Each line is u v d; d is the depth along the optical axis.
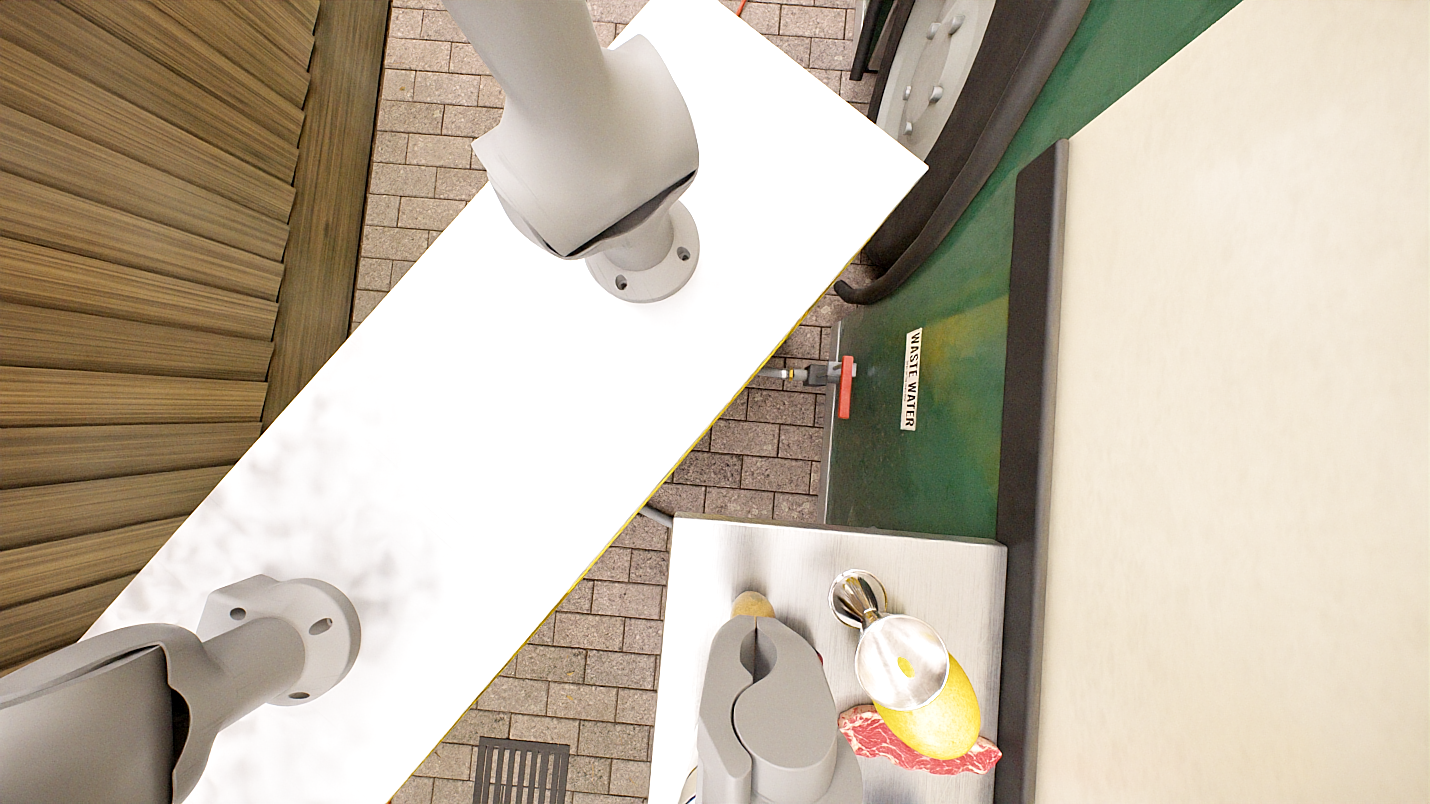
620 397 0.287
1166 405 0.206
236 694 0.224
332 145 0.864
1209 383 0.188
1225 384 0.182
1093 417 0.247
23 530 0.519
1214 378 0.187
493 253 0.293
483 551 0.284
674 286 0.280
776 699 0.147
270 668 0.241
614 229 0.226
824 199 0.292
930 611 0.292
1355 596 0.140
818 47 0.956
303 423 0.289
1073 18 0.280
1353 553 0.142
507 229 0.293
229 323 0.712
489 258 0.293
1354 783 0.137
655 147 0.172
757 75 0.296
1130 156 0.237
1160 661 0.199
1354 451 0.143
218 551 0.285
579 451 0.286
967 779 0.287
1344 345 0.148
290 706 0.280
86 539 0.568
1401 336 0.135
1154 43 0.229
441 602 0.282
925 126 0.607
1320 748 0.145
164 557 0.286
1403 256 0.136
